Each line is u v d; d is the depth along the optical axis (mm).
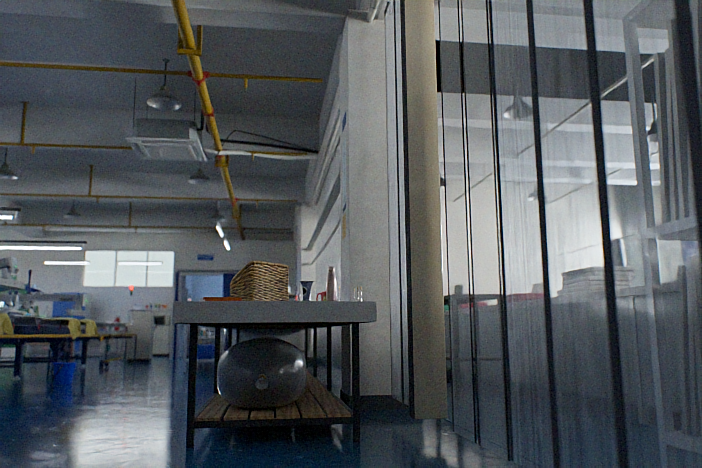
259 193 12952
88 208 16162
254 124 9370
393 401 4775
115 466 2799
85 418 4423
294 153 9261
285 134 9416
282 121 9443
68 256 17556
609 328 1654
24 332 8531
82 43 7031
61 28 6683
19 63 6136
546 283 2034
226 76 6438
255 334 8296
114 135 9029
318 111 9252
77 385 7342
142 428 3927
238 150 9111
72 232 17681
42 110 8936
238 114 9349
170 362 13178
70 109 8997
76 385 7343
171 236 18074
